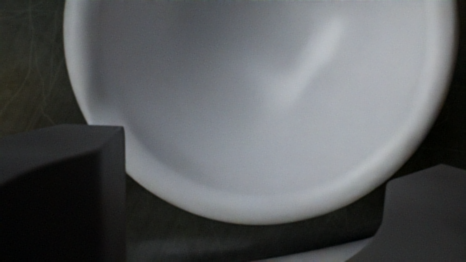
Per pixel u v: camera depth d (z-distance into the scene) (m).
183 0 0.276
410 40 0.259
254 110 0.283
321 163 0.267
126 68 0.261
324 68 0.283
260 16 0.286
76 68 0.243
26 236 0.115
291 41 0.287
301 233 0.317
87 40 0.242
